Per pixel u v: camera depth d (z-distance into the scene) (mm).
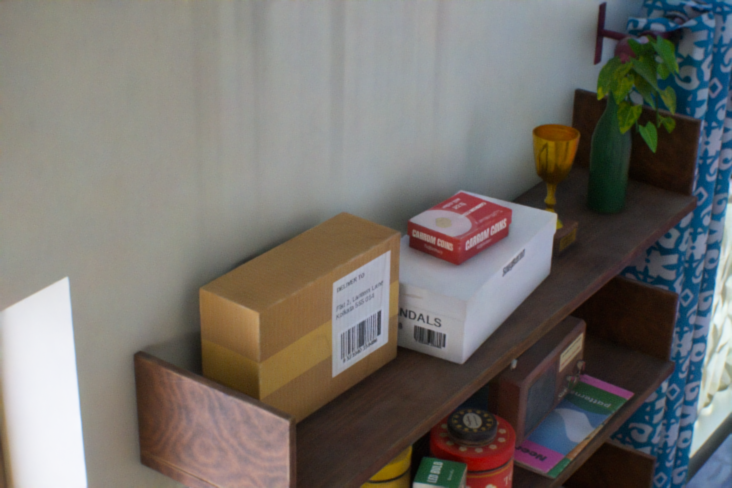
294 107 1759
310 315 1698
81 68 1440
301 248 1754
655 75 2182
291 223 1824
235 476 1603
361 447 1702
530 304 2011
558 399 2324
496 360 1880
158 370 1611
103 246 1544
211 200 1676
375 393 1805
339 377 1787
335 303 1732
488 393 2220
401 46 1918
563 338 2291
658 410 2708
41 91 1404
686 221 2531
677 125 2296
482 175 2212
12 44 1355
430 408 1778
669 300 2426
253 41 1656
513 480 2171
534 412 2241
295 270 1704
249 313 1624
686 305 2683
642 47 2199
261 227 1773
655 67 2186
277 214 1793
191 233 1663
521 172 2319
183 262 1666
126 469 1687
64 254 1497
